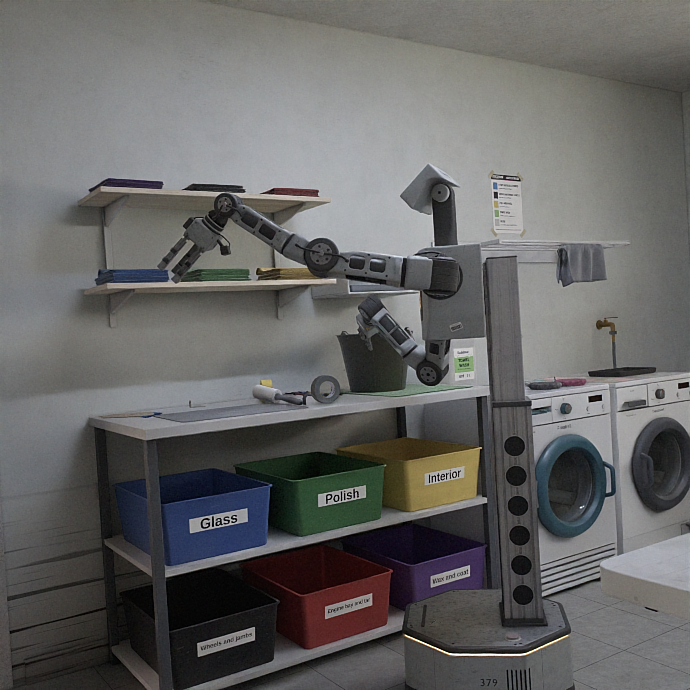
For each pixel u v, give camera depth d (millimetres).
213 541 2484
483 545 3121
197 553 2457
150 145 2974
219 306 3117
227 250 2225
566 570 3282
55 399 2768
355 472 2769
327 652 2679
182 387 3027
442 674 2193
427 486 2958
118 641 2826
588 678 2493
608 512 3421
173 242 3017
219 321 3116
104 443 2812
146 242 2959
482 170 3906
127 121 2927
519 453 2281
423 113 3706
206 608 2954
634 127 4570
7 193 2694
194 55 3078
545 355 4129
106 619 2852
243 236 3181
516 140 4040
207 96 3105
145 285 2644
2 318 2678
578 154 4299
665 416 3655
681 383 3718
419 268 2115
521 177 4053
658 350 4656
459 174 3823
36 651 2718
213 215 2203
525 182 4071
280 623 2812
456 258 2229
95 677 2724
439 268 2108
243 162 3187
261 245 3225
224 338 3127
